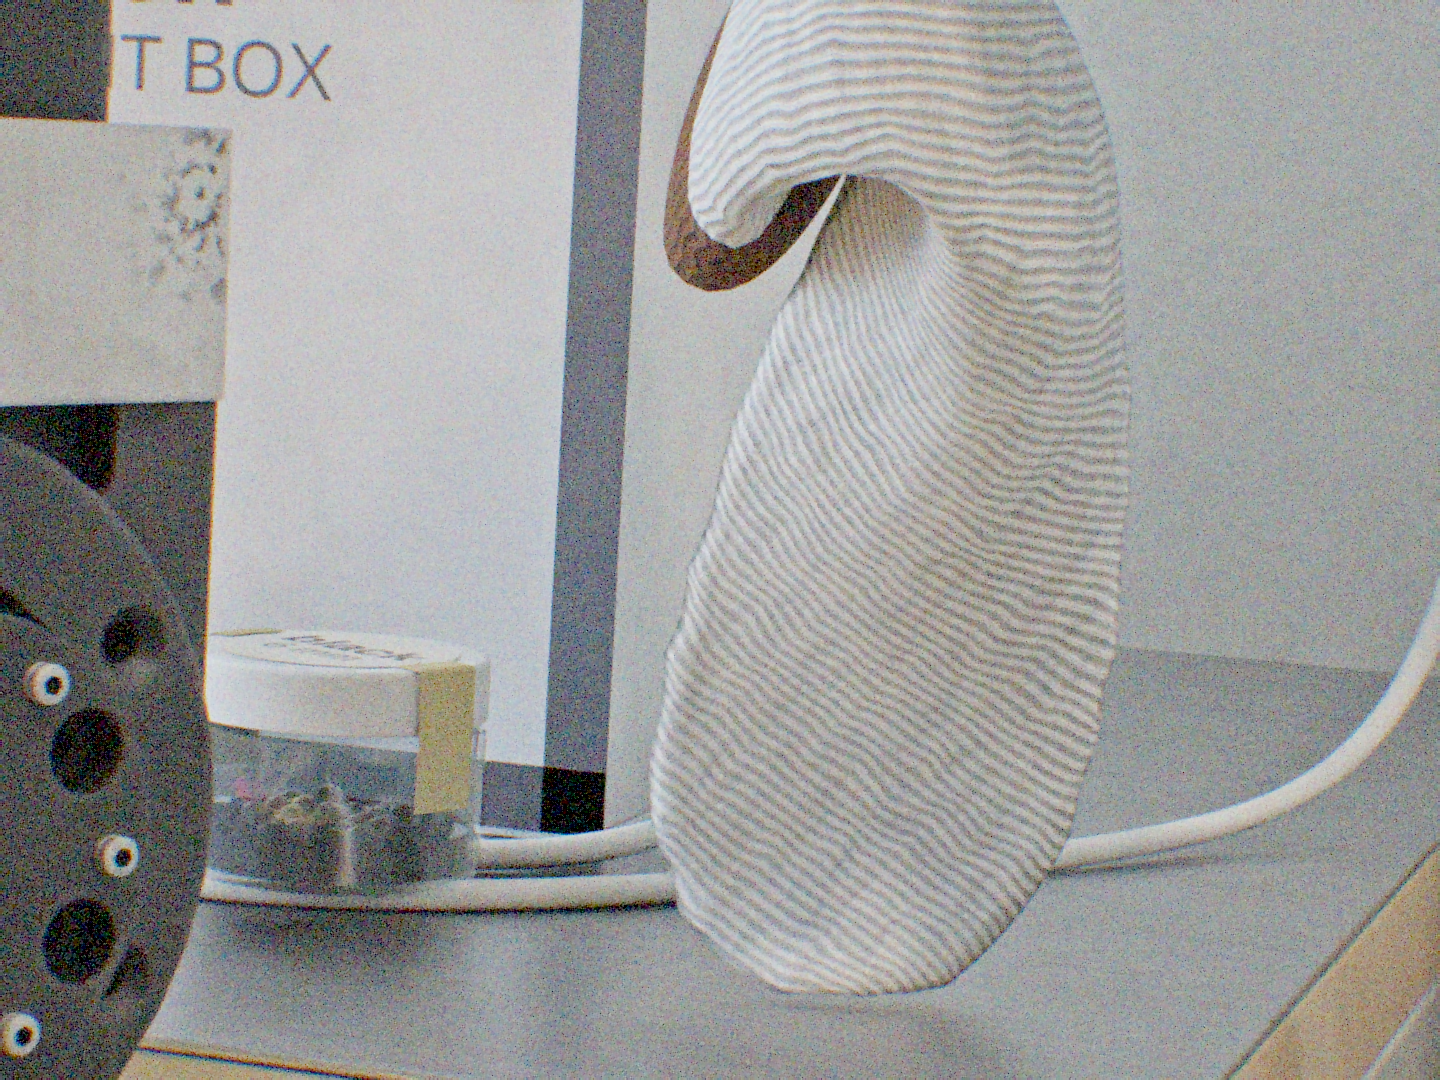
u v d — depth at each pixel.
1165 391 1.056
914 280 0.538
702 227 0.553
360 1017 0.570
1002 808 0.594
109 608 0.285
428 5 0.708
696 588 0.587
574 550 0.708
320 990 0.585
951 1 0.514
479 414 0.712
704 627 0.589
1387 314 1.036
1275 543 1.050
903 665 0.581
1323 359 1.042
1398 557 1.040
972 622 0.575
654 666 0.730
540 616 0.711
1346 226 1.038
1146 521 1.060
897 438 0.555
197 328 0.290
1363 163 1.035
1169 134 1.050
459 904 0.647
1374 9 1.031
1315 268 1.041
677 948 0.629
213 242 0.291
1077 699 0.585
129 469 0.288
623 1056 0.555
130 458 0.288
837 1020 0.585
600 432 0.704
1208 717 0.921
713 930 0.599
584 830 0.712
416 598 0.719
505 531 0.712
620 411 0.703
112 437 0.287
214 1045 0.548
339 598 0.723
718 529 0.582
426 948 0.619
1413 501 1.038
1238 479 1.052
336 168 0.716
